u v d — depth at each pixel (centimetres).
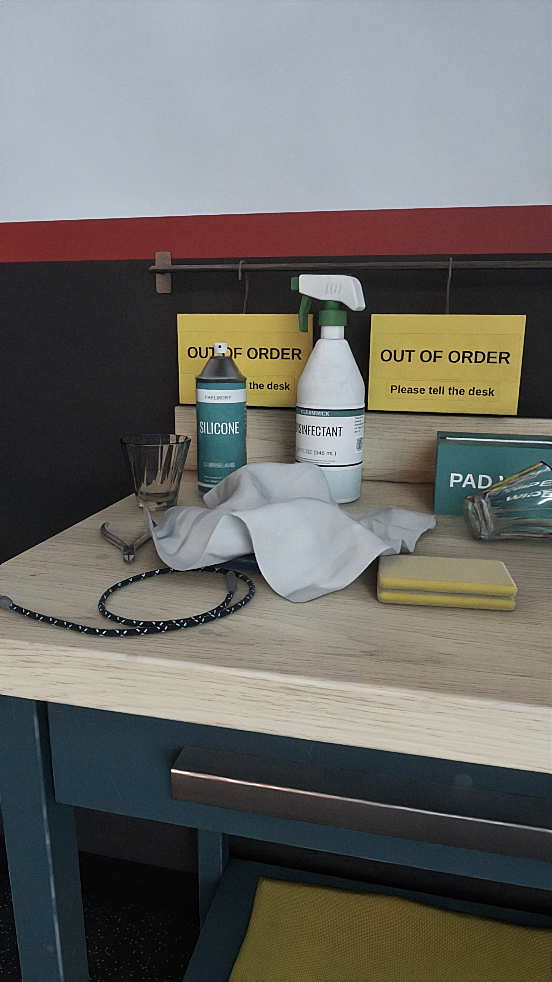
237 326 91.5
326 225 90.7
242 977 93.5
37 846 55.3
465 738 38.7
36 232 100.4
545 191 83.8
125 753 51.5
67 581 55.6
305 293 80.0
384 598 51.2
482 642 45.1
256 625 47.5
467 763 45.1
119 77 92.3
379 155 87.2
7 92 96.4
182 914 125.6
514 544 66.6
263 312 95.5
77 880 60.4
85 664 43.6
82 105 94.4
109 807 53.2
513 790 44.8
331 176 89.1
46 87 94.9
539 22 79.6
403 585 51.0
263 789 45.8
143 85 91.8
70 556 61.8
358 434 80.7
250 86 88.7
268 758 48.5
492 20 80.6
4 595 52.4
